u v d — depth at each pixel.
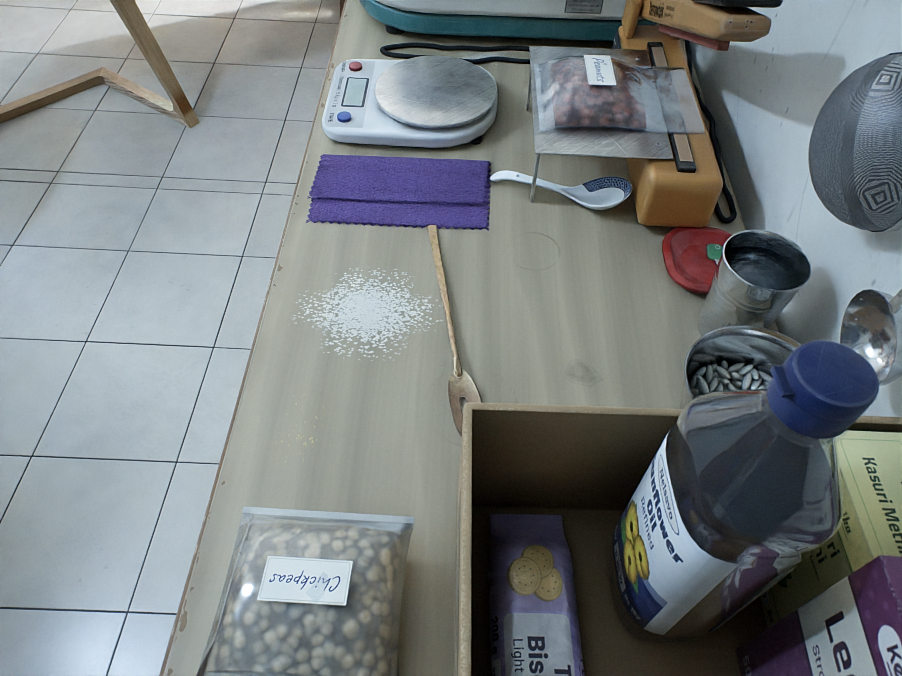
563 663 0.415
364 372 0.597
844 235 0.558
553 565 0.452
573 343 0.621
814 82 0.619
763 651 0.418
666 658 0.454
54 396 1.507
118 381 1.534
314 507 0.520
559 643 0.422
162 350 1.588
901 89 0.433
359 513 0.518
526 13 0.887
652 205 0.679
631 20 0.799
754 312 0.564
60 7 2.521
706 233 0.699
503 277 0.669
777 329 0.636
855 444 0.397
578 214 0.727
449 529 0.511
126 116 2.133
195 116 2.104
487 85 0.816
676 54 0.797
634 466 0.456
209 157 2.022
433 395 0.584
